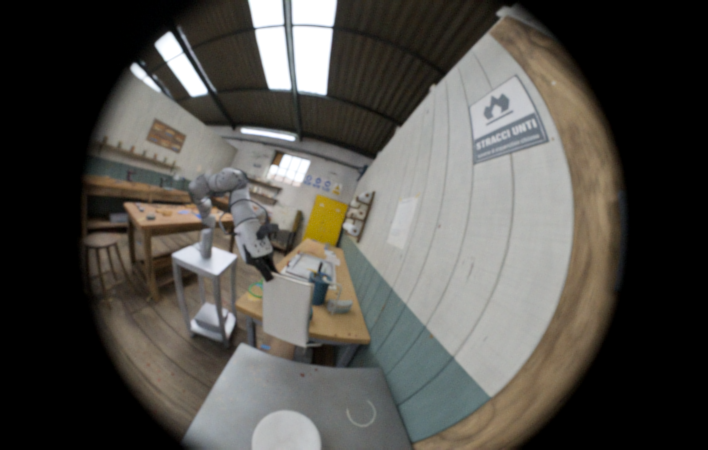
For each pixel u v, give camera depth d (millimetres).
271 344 719
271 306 279
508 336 86
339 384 250
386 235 861
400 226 713
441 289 317
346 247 2237
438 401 106
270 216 3299
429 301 341
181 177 1377
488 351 104
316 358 764
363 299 849
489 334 124
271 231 286
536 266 87
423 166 618
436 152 515
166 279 452
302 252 1581
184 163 1343
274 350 676
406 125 1029
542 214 88
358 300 927
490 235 214
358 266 1234
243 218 271
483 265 213
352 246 1791
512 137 141
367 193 1319
